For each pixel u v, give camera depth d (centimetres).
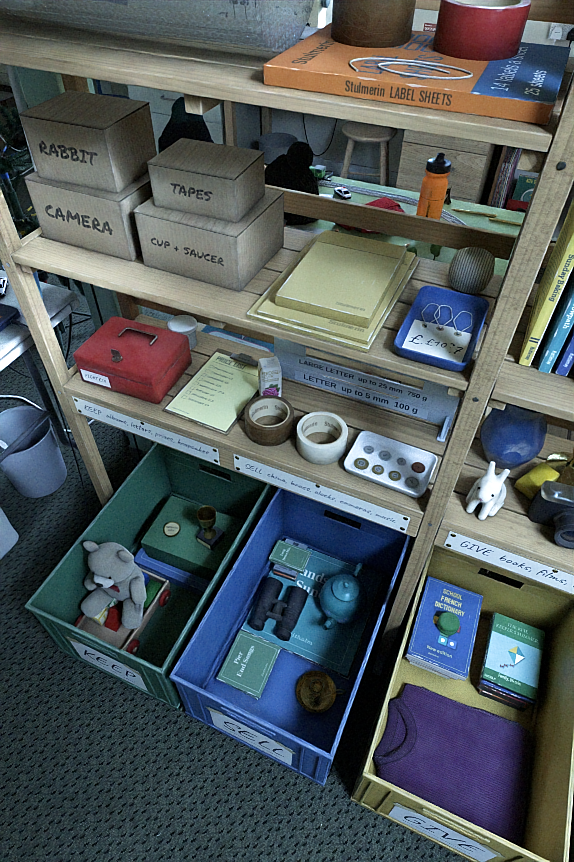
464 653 140.1
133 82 66.7
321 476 105.5
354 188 185.3
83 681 146.7
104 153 86.1
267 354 130.0
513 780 126.8
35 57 69.9
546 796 117.0
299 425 108.0
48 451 176.8
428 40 68.7
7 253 98.6
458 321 85.2
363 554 163.3
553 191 56.0
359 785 117.3
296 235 103.8
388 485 102.4
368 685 146.6
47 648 152.5
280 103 61.3
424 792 126.6
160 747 136.3
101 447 202.2
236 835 124.5
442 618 142.5
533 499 102.3
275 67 60.8
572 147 52.8
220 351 130.1
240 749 136.2
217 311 87.2
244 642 151.2
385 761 132.4
